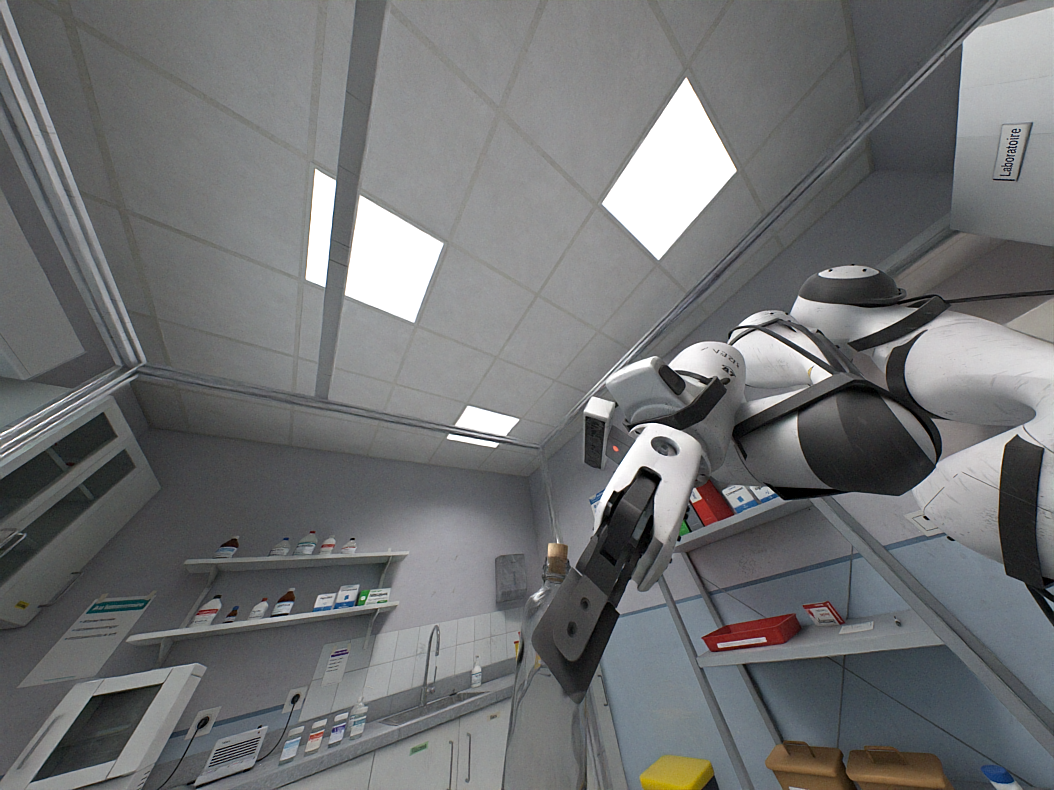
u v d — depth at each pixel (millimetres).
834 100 1171
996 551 224
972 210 1012
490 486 2937
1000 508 215
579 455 2684
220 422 1793
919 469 174
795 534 1221
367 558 1783
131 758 844
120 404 1462
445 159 1065
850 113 1218
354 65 362
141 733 879
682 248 1542
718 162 1256
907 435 174
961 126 833
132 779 835
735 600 1317
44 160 348
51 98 781
